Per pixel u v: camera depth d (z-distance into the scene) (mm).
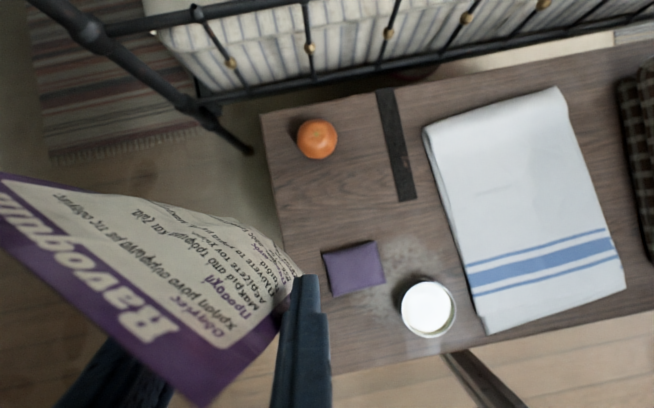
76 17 305
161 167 1016
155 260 90
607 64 465
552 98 430
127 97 1027
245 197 1009
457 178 442
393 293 440
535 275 435
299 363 79
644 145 430
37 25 1045
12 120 1027
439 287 423
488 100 461
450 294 414
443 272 443
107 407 71
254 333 85
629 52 467
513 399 430
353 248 433
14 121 1026
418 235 446
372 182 452
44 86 1031
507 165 447
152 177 1014
